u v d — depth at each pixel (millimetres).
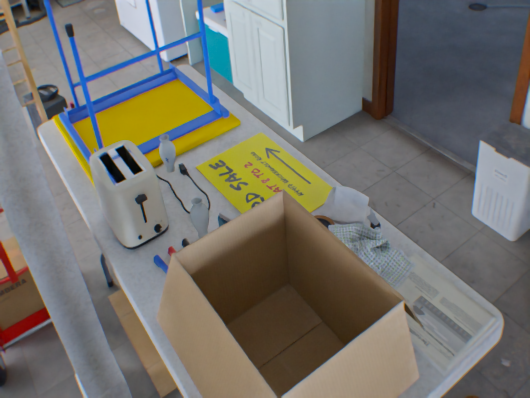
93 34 4961
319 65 3122
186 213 1692
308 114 3236
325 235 1157
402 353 997
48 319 2247
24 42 4997
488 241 2539
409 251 1482
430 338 1247
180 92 2247
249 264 1298
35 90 3202
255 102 3668
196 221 1542
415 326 1276
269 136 1976
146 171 1537
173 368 1270
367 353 951
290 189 1727
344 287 1167
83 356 1843
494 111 3372
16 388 2164
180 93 2240
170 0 4064
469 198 2780
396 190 2884
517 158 2302
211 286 1248
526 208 2412
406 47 4153
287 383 1207
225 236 1207
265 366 1246
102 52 4626
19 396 2134
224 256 1232
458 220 2666
